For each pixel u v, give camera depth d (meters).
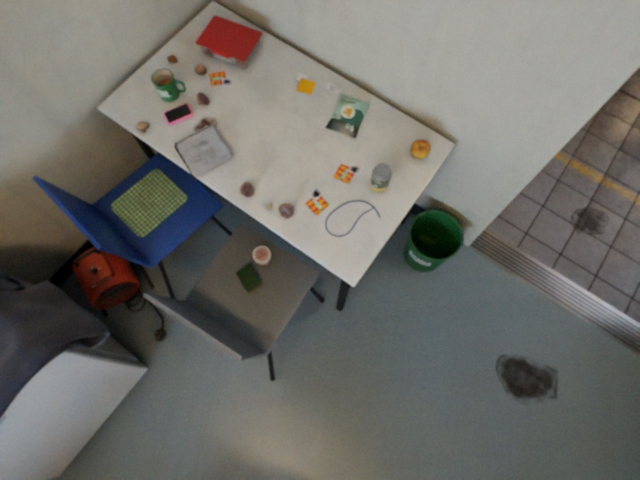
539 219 2.402
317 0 1.586
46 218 1.905
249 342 1.711
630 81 2.732
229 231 2.136
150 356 2.121
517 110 1.431
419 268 2.237
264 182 1.625
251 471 1.960
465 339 2.174
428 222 2.212
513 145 1.563
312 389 2.082
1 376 1.215
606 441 2.027
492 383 2.105
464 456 1.995
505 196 1.816
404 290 2.254
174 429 2.013
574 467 1.987
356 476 1.960
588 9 1.062
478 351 2.156
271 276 1.802
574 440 2.026
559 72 1.237
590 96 1.237
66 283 2.236
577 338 2.185
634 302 2.252
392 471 1.969
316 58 1.856
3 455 1.422
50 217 1.921
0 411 1.213
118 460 1.966
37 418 1.469
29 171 1.696
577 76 1.214
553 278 2.290
